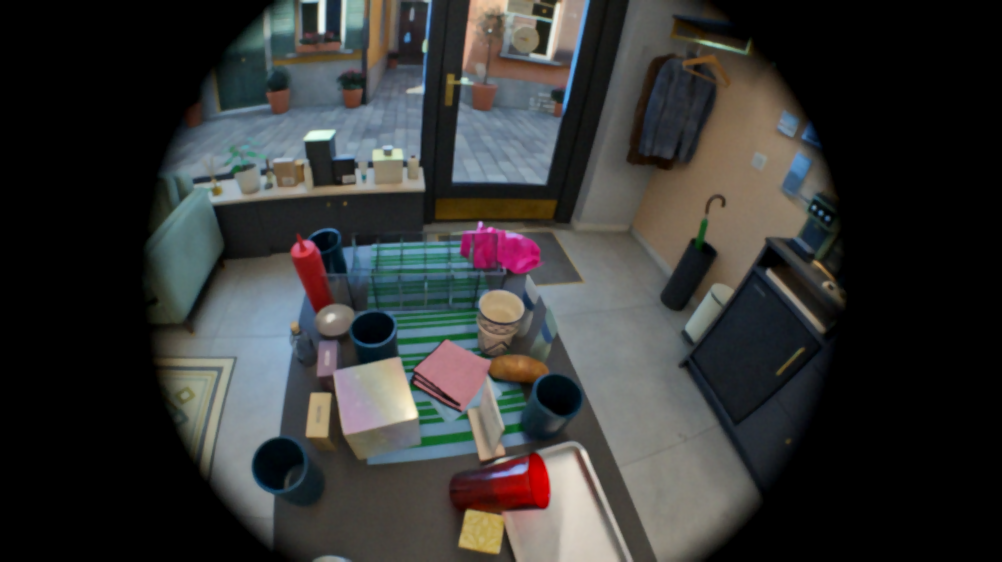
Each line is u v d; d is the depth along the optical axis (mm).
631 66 1790
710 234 1908
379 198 1863
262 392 1219
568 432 522
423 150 2027
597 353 1693
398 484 418
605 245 2545
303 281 554
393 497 402
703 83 1590
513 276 821
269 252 1879
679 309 2029
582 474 460
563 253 2360
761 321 1159
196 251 1339
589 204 2484
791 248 1077
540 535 382
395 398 423
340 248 672
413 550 348
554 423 446
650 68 1610
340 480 404
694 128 1784
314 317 630
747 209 1601
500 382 584
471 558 350
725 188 1743
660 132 1803
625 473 1191
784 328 1043
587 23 1669
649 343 1792
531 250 901
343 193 1757
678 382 1591
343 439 454
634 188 2474
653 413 1433
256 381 1250
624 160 2278
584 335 1782
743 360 1249
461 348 614
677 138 1805
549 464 471
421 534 367
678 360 1713
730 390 1311
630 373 1612
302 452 336
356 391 419
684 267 1877
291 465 387
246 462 969
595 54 1829
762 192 1481
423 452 464
